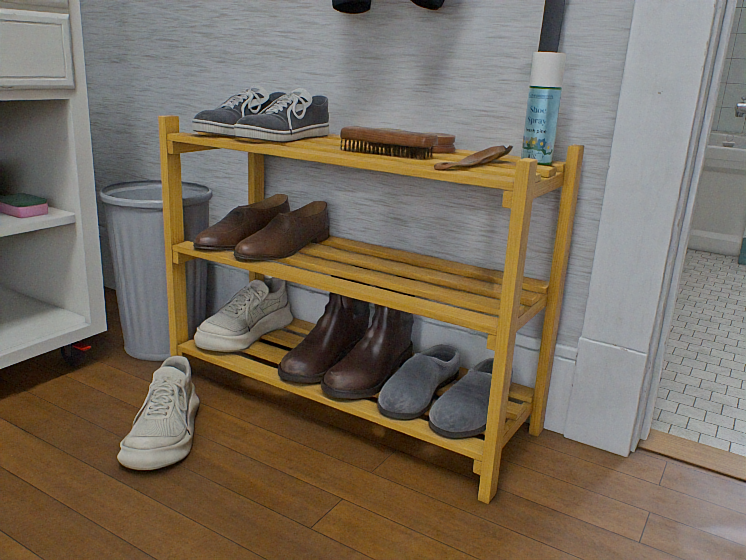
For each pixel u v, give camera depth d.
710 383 1.467
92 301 1.350
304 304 1.489
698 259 2.452
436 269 1.233
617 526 0.991
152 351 1.430
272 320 1.412
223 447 1.137
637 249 1.077
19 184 1.403
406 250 1.335
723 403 1.380
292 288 1.497
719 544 0.964
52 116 1.288
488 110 1.175
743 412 1.347
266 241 1.202
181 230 1.280
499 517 0.997
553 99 1.021
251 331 1.349
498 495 1.048
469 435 1.052
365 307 1.328
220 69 1.476
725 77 3.041
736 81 3.022
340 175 1.375
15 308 1.419
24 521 0.938
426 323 1.331
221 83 1.484
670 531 0.986
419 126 1.253
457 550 0.925
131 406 1.252
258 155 1.425
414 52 1.222
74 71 1.214
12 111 1.353
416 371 1.146
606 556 0.928
